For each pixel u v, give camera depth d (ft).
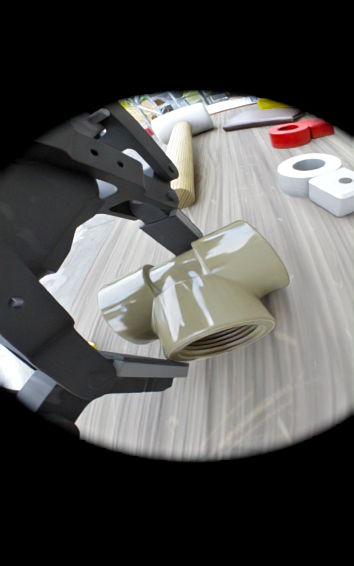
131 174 0.194
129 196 0.227
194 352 0.275
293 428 0.209
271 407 0.236
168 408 0.283
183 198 0.573
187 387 0.294
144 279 0.271
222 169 0.679
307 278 0.326
